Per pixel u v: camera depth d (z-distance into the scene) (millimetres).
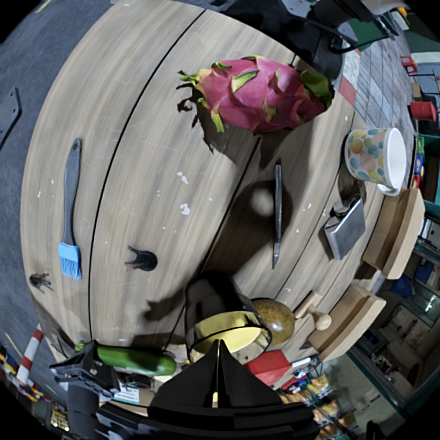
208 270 225
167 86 154
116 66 129
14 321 749
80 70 114
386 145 145
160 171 179
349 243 253
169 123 167
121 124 154
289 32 780
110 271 193
